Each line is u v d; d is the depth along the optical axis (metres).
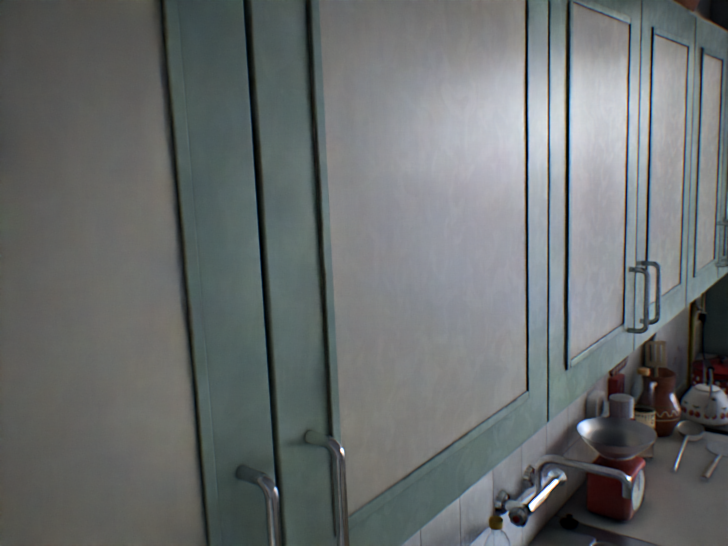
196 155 0.450
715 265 1.837
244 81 0.479
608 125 1.083
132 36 0.406
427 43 0.657
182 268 0.446
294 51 0.516
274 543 0.485
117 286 0.409
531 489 1.736
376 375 0.626
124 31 0.401
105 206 0.399
